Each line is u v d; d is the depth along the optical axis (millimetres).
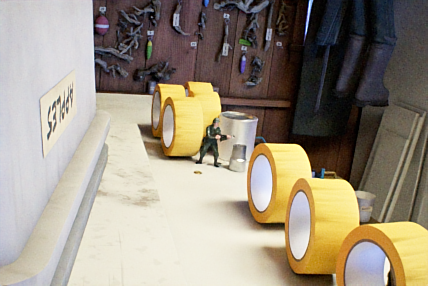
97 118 744
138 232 571
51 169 462
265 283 605
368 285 553
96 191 654
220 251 672
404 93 2829
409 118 2695
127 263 503
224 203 831
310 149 3240
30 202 386
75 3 578
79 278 465
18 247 350
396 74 2893
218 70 2926
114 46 2718
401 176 2706
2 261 334
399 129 2751
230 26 2879
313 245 579
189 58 2857
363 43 2609
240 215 792
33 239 378
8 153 334
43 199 429
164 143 1046
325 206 587
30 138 389
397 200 2864
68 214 430
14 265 338
